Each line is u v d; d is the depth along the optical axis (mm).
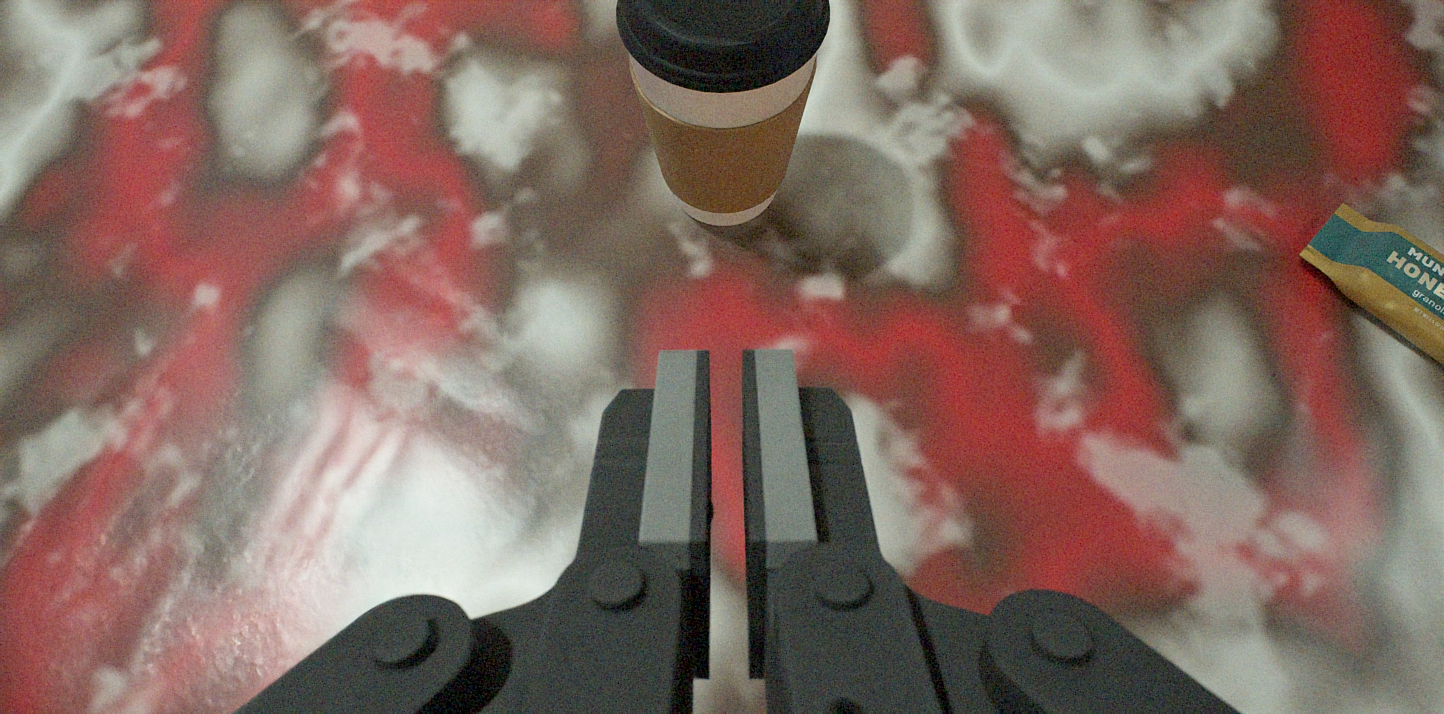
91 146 366
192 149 364
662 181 354
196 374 321
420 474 303
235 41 389
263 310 331
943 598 284
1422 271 314
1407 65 375
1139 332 323
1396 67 375
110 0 402
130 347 326
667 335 325
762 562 87
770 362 111
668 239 342
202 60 385
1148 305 327
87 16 398
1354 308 326
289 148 364
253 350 324
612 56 382
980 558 289
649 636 75
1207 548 289
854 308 328
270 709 69
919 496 298
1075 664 71
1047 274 334
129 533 296
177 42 390
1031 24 387
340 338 326
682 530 87
